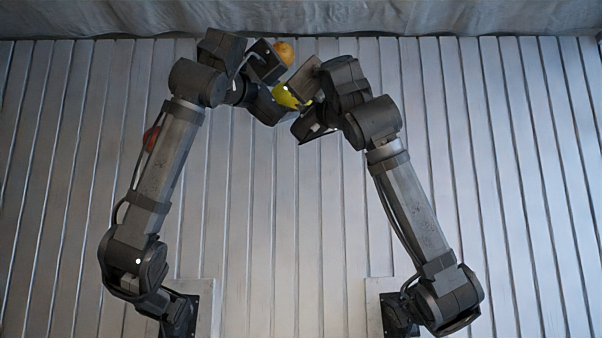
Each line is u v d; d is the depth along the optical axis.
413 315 0.890
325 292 1.144
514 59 1.349
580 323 1.123
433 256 0.693
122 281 0.785
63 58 1.346
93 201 1.226
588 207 1.213
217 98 0.761
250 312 1.129
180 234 1.200
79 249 1.175
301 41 1.366
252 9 1.289
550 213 1.207
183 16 1.301
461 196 1.221
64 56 1.348
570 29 1.374
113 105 1.300
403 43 1.365
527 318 1.126
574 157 1.256
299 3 1.243
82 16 1.295
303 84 0.784
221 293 1.143
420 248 0.691
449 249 0.701
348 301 1.138
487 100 1.313
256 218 1.201
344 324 1.132
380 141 0.680
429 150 1.265
